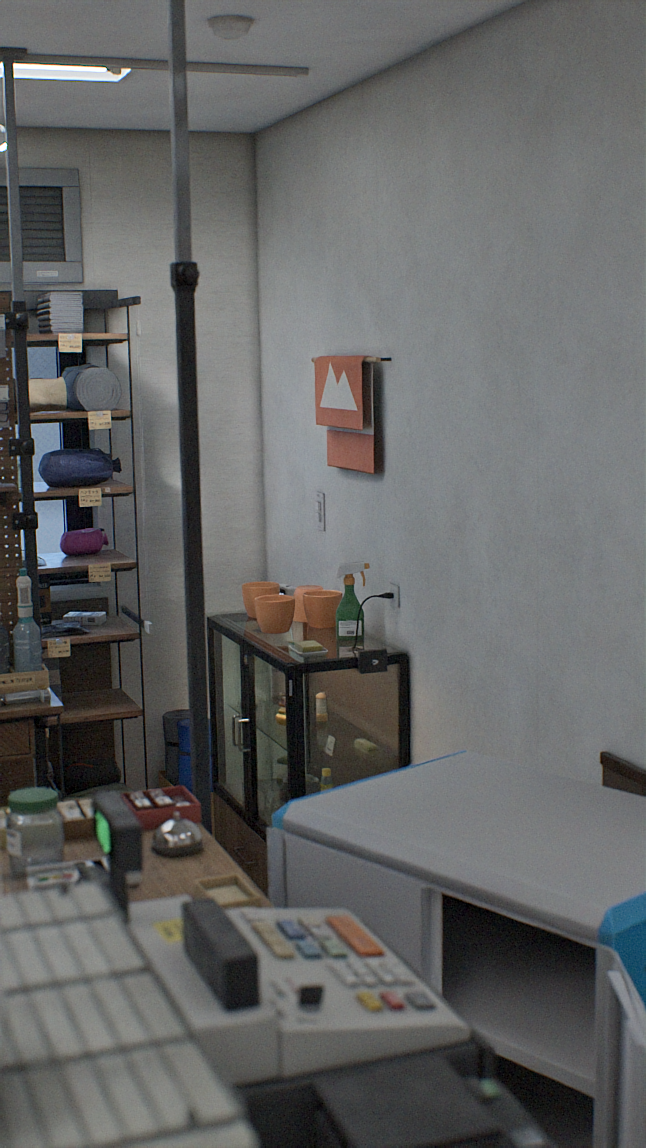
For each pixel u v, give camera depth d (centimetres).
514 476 331.2
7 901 119.9
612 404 289.2
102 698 478.0
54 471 448.8
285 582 495.1
